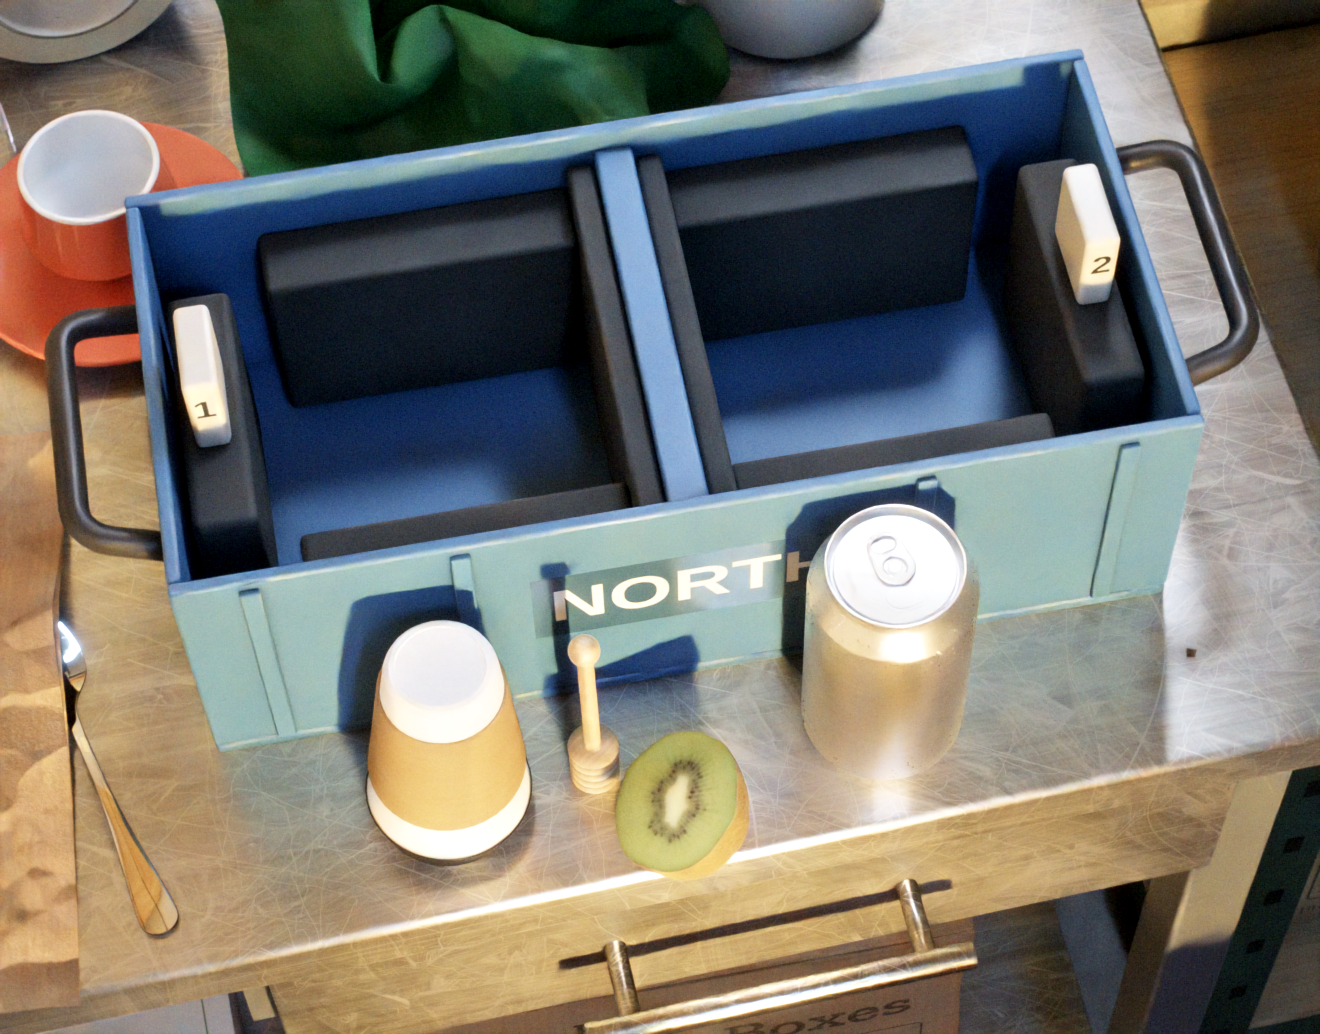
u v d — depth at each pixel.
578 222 1.222
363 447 1.292
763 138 1.247
